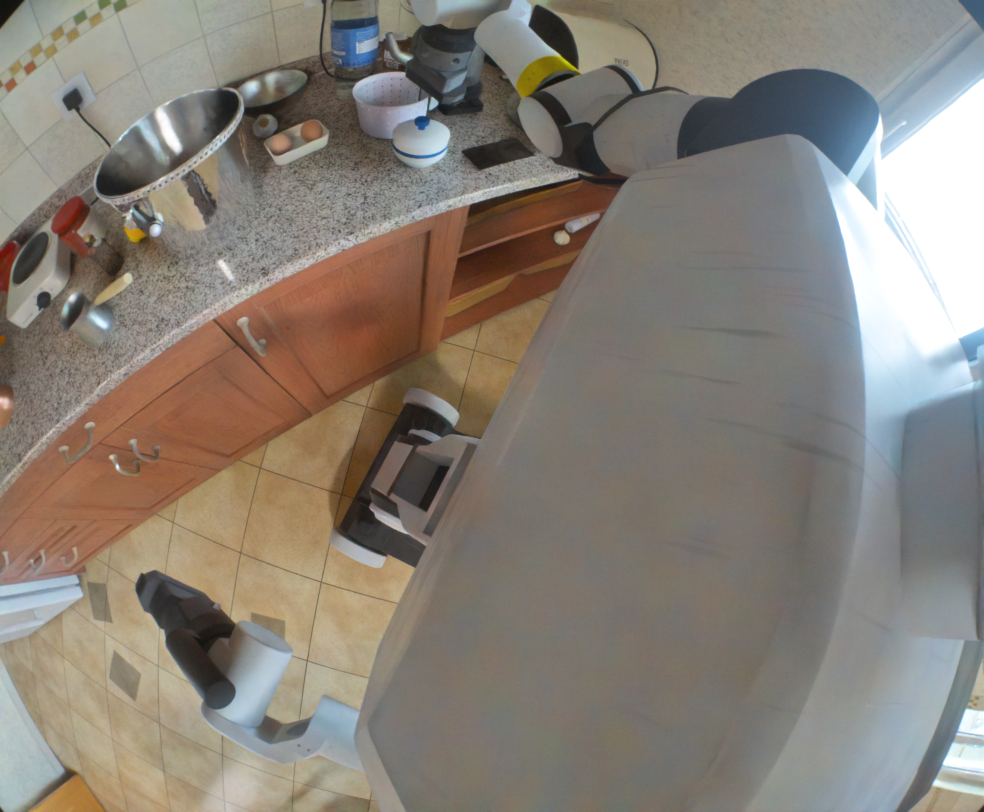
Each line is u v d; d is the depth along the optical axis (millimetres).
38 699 538
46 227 312
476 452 162
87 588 871
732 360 52
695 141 149
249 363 673
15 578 462
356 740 57
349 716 269
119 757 653
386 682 56
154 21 212
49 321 344
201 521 1101
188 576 1038
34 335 329
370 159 538
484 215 850
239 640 259
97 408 417
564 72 293
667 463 51
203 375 593
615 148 264
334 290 650
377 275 692
